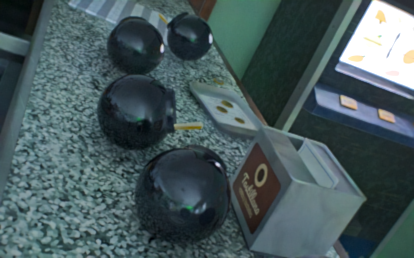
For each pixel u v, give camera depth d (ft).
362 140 5.335
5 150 1.648
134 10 3.874
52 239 1.386
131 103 1.827
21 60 3.948
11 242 1.314
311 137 5.188
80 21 3.137
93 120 2.082
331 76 4.885
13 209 1.424
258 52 6.114
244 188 1.882
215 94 2.971
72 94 2.210
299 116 5.027
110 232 1.512
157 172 1.482
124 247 1.480
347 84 4.966
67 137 1.881
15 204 1.446
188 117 2.526
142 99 1.836
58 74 2.329
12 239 1.324
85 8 3.377
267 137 1.822
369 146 5.396
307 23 5.194
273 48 5.764
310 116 5.052
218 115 2.680
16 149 1.681
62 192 1.583
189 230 1.462
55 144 1.806
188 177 1.454
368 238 6.134
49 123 1.915
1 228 1.342
